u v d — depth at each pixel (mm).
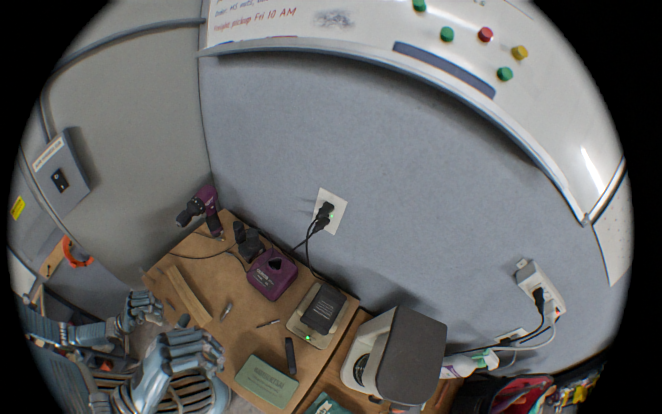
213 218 544
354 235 424
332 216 417
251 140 405
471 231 252
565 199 100
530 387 151
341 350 499
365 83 207
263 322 469
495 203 199
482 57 88
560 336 151
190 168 521
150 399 93
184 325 215
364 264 470
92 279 526
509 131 99
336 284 621
